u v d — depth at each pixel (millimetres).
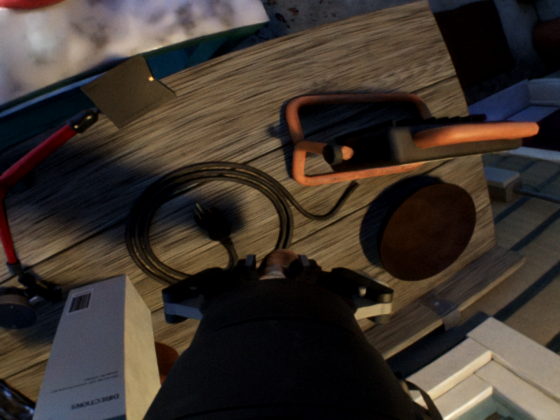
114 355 233
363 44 381
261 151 384
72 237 340
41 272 338
